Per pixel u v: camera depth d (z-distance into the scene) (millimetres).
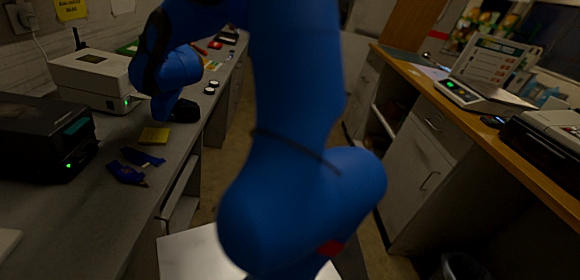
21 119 501
